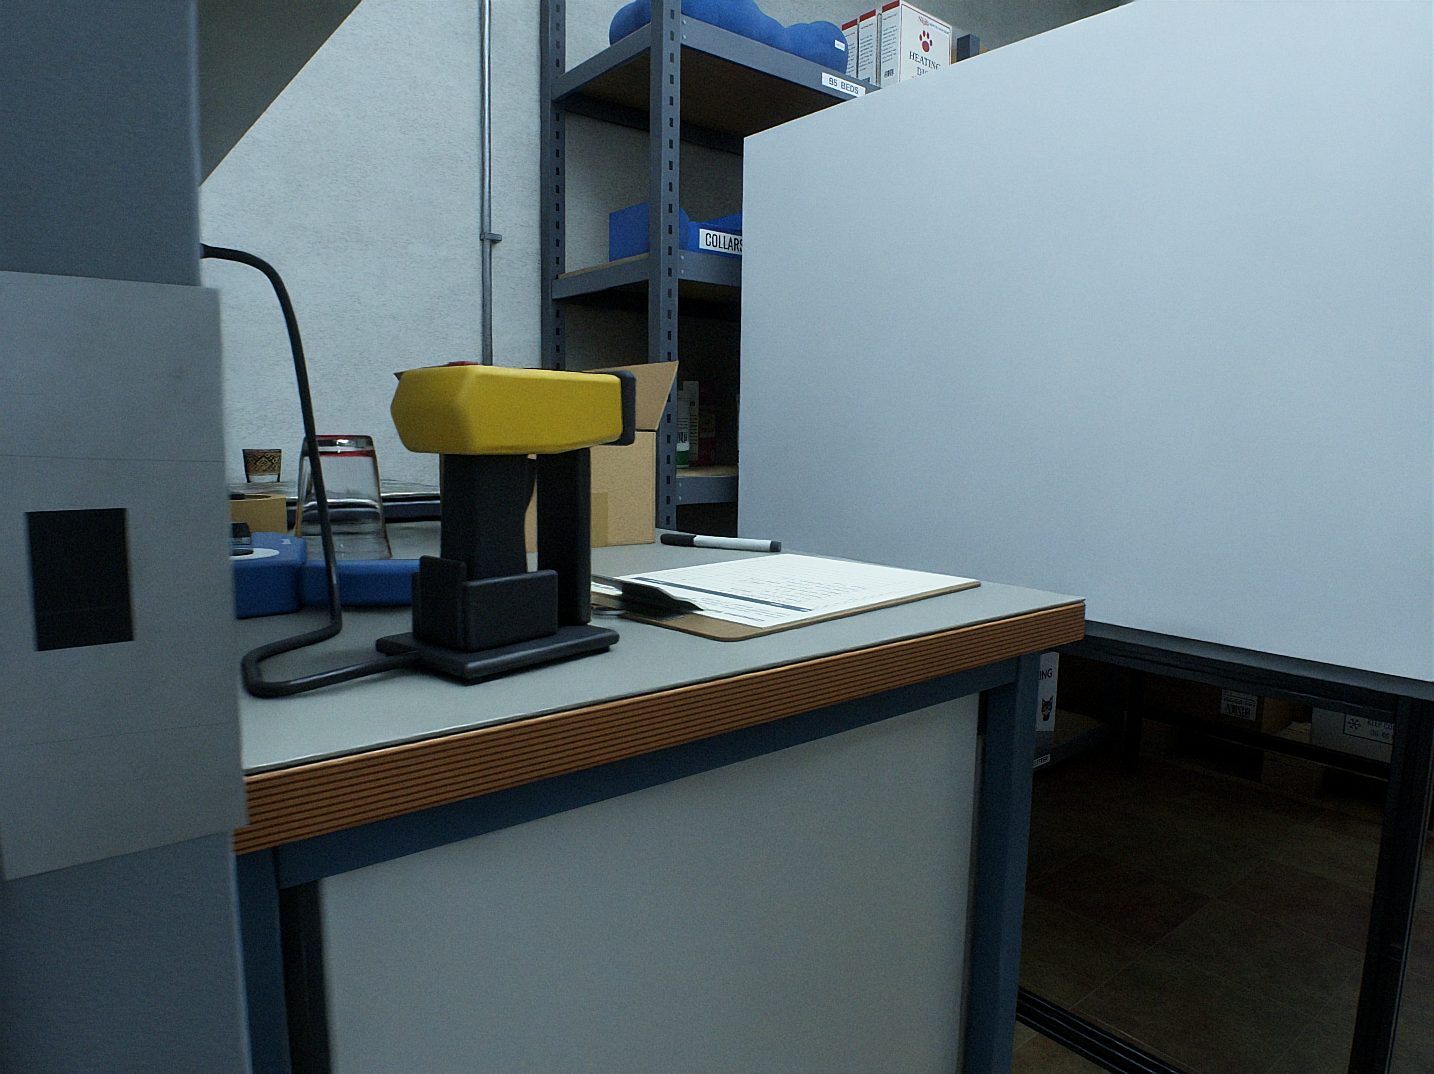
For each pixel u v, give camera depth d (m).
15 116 0.164
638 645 0.550
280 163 1.645
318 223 1.698
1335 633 0.937
